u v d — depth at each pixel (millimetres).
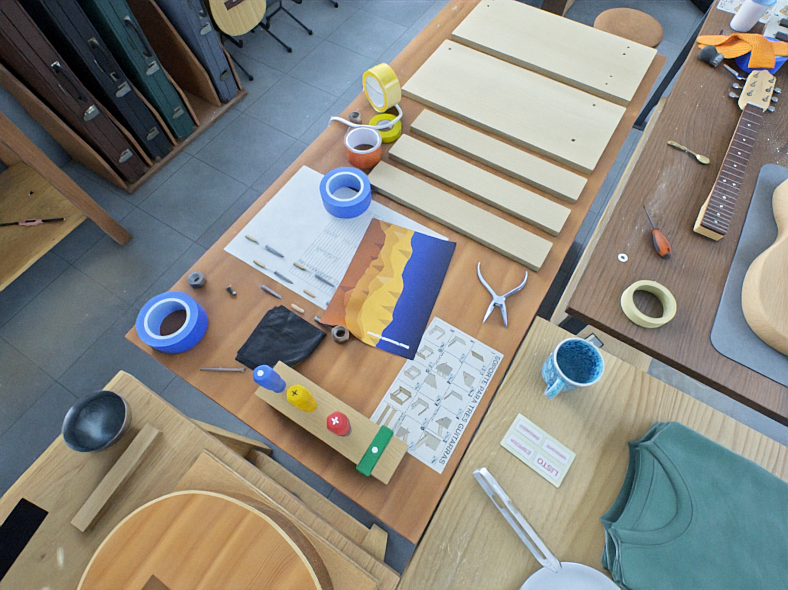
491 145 1017
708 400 1611
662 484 655
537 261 872
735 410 1595
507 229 907
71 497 686
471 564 649
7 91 1766
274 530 575
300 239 912
